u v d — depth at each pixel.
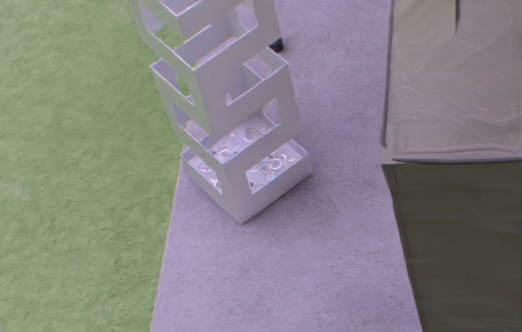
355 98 2.569
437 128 1.523
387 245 2.381
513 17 1.510
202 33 2.335
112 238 2.551
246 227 2.437
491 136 1.514
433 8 1.547
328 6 2.705
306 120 2.554
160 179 2.613
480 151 1.513
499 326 1.831
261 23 2.173
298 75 2.616
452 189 1.564
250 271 2.385
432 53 1.539
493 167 1.519
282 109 2.329
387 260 2.364
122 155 2.656
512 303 1.777
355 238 2.397
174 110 2.401
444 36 1.529
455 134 1.519
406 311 2.304
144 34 2.221
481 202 1.587
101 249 2.540
